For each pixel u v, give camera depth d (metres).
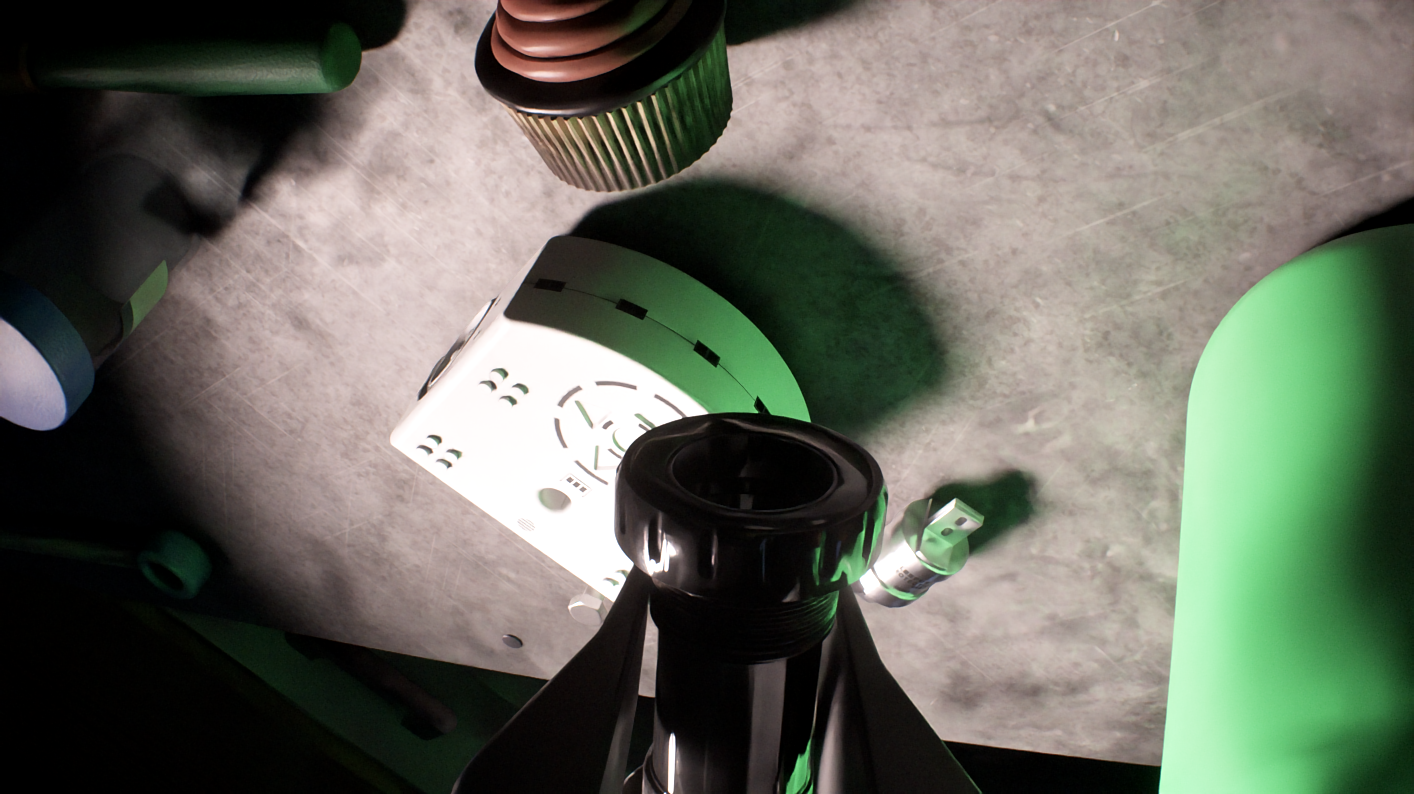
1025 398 0.409
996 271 0.378
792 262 0.398
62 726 1.258
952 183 0.361
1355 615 0.237
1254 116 0.318
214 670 1.024
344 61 0.373
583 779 0.187
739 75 0.357
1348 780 0.215
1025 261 0.372
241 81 0.377
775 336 0.422
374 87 0.396
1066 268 0.370
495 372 0.392
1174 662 0.294
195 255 0.479
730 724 0.229
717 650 0.221
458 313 0.458
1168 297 0.366
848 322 0.409
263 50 0.370
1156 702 0.499
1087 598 0.467
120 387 0.559
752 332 0.406
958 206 0.366
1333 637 0.237
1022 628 0.490
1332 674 0.231
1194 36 0.308
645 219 0.403
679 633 0.224
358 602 0.626
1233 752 0.241
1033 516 0.445
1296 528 0.264
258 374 0.519
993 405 0.415
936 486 0.449
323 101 0.406
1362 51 0.296
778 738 0.233
